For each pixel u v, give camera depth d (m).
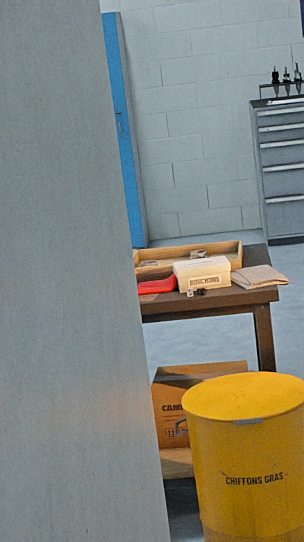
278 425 2.940
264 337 3.361
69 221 1.078
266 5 7.747
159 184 8.122
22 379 0.767
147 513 1.524
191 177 8.096
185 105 7.960
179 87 7.928
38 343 0.842
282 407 2.945
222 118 7.972
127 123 7.507
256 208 8.133
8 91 0.831
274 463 2.962
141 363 1.678
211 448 2.990
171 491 3.813
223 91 7.919
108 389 1.240
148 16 7.808
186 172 8.089
